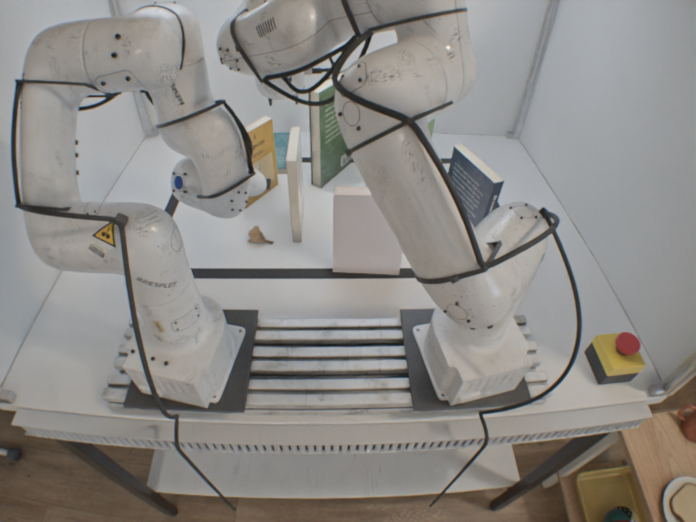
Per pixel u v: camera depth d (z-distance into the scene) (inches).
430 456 46.08
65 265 15.87
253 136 33.26
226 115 20.26
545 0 36.82
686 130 22.39
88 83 15.19
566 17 35.29
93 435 21.68
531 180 41.06
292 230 32.50
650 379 24.47
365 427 22.64
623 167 28.93
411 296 29.62
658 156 25.10
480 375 19.85
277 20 15.37
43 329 26.20
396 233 14.35
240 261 31.70
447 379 21.13
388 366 23.69
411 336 24.97
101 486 48.90
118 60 14.49
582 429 23.13
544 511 48.29
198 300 19.92
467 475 44.37
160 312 18.05
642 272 26.93
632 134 27.69
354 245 29.12
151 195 37.59
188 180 22.63
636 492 43.61
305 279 30.55
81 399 22.75
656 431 35.50
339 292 29.73
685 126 22.44
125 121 40.65
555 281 30.92
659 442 34.63
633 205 27.92
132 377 20.23
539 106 41.95
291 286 30.02
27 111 14.54
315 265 31.62
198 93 19.64
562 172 37.93
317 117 33.96
